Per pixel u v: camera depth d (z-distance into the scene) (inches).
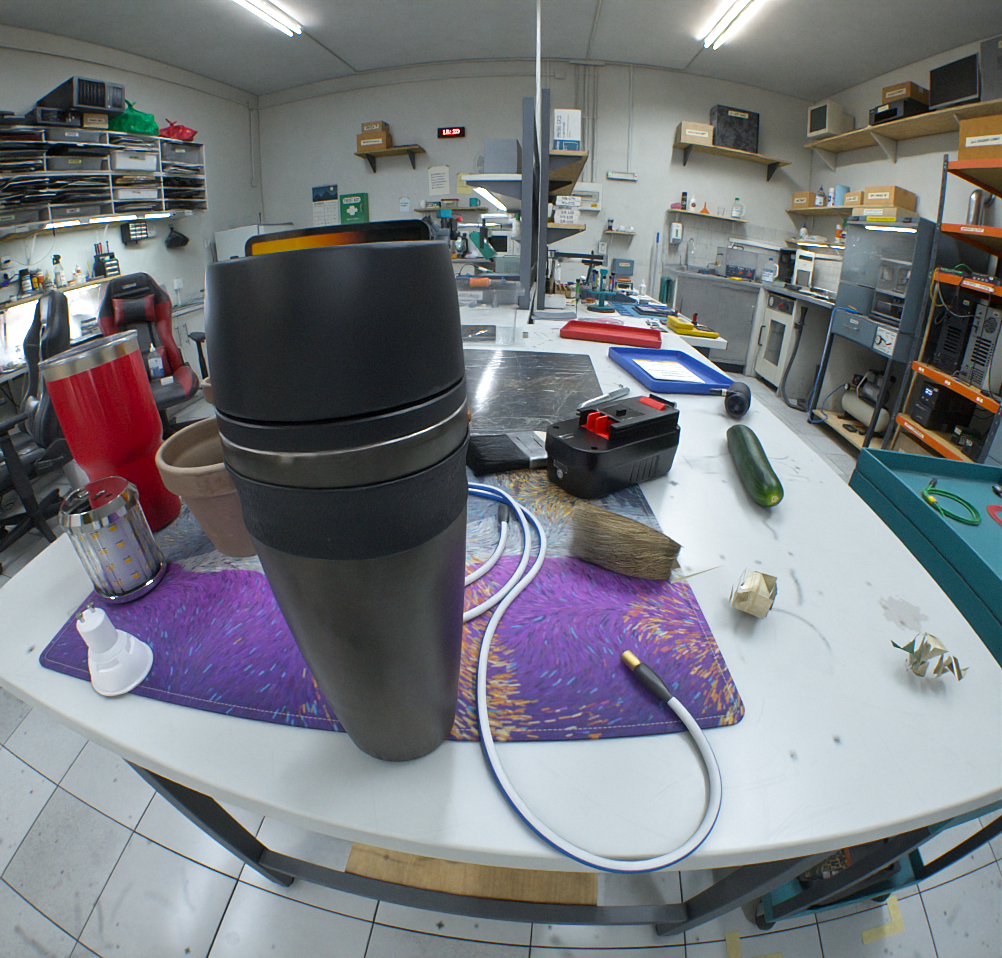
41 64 50.67
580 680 10.08
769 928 20.53
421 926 24.45
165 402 84.13
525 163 55.34
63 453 58.20
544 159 55.17
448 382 4.93
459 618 7.12
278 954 21.07
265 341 3.82
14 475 48.94
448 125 142.94
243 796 7.30
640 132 135.62
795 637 10.83
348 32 97.72
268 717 8.89
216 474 11.17
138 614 11.17
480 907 21.16
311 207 163.65
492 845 6.83
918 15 41.96
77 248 83.80
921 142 70.43
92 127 65.53
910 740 7.36
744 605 11.24
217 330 3.97
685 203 143.98
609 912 20.46
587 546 13.07
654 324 58.85
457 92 135.71
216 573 13.06
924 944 15.43
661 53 107.84
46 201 60.97
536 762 8.36
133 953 17.80
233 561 13.62
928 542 15.47
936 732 7.31
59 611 10.88
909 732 7.55
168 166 98.84
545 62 126.15
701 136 125.27
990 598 11.32
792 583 12.79
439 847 6.89
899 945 16.39
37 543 61.65
